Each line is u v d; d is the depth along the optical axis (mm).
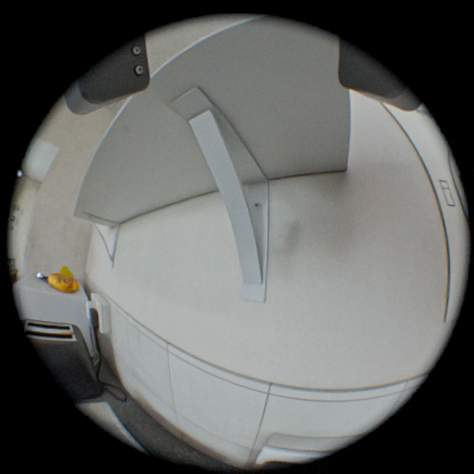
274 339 126
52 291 235
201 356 158
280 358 118
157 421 160
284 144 108
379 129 104
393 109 83
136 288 253
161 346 183
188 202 222
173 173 156
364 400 56
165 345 179
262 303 140
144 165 136
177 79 51
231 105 75
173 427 138
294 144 106
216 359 148
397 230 91
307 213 138
